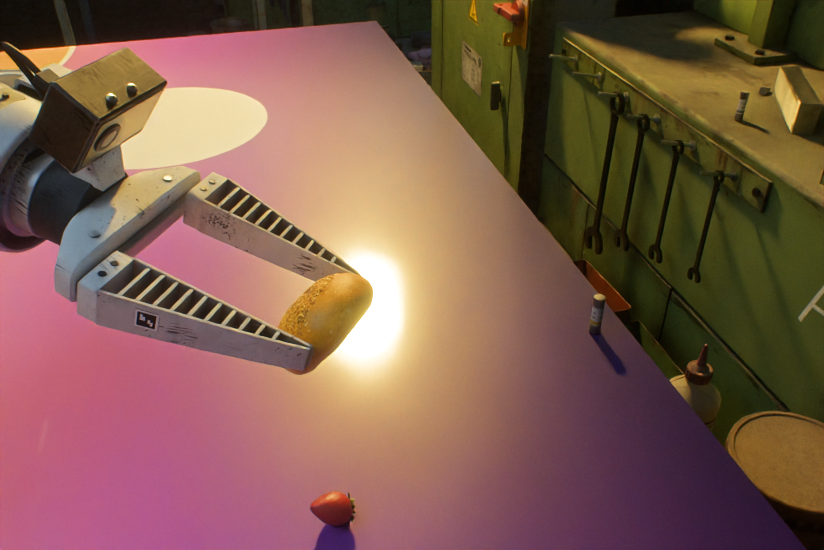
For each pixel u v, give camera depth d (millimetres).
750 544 479
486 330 664
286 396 596
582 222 1360
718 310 991
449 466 535
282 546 481
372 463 538
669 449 546
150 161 960
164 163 955
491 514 500
